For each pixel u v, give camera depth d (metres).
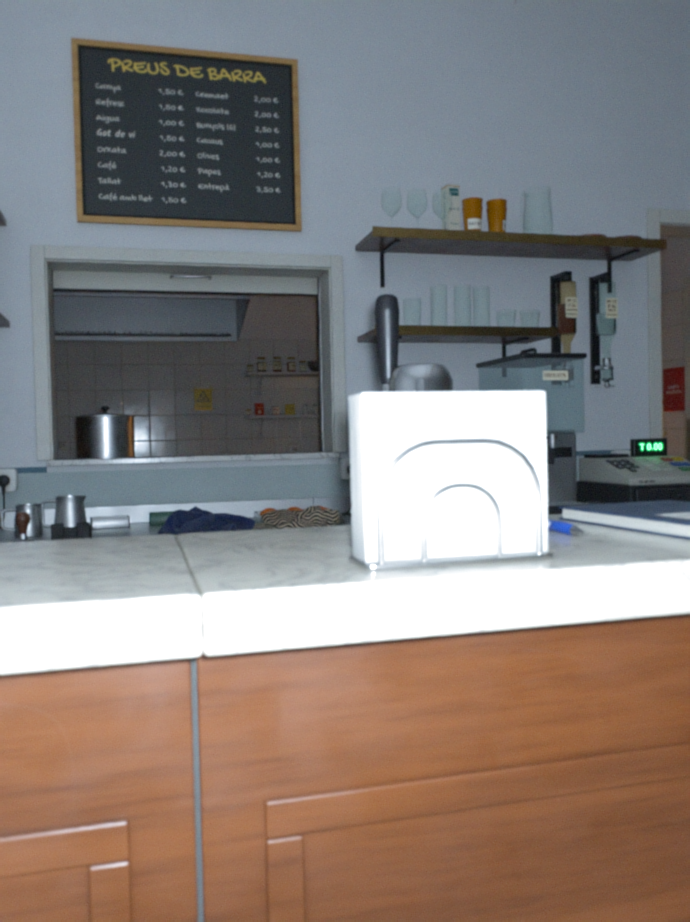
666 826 0.703
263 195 2.801
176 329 6.272
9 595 0.510
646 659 0.695
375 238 2.716
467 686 0.654
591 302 3.129
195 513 2.348
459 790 0.647
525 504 0.610
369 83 2.903
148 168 2.703
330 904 0.629
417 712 0.643
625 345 3.186
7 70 2.601
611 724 0.688
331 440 2.914
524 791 0.662
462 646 0.652
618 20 3.149
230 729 0.606
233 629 0.505
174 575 0.571
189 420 6.355
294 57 2.833
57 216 2.648
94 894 0.578
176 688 0.595
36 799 0.573
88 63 2.649
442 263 2.987
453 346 3.005
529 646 0.667
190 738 0.599
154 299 6.226
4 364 2.617
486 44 3.013
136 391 6.249
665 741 0.701
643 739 0.696
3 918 0.569
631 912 0.696
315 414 6.358
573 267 3.122
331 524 2.409
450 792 0.645
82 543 0.765
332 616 0.521
